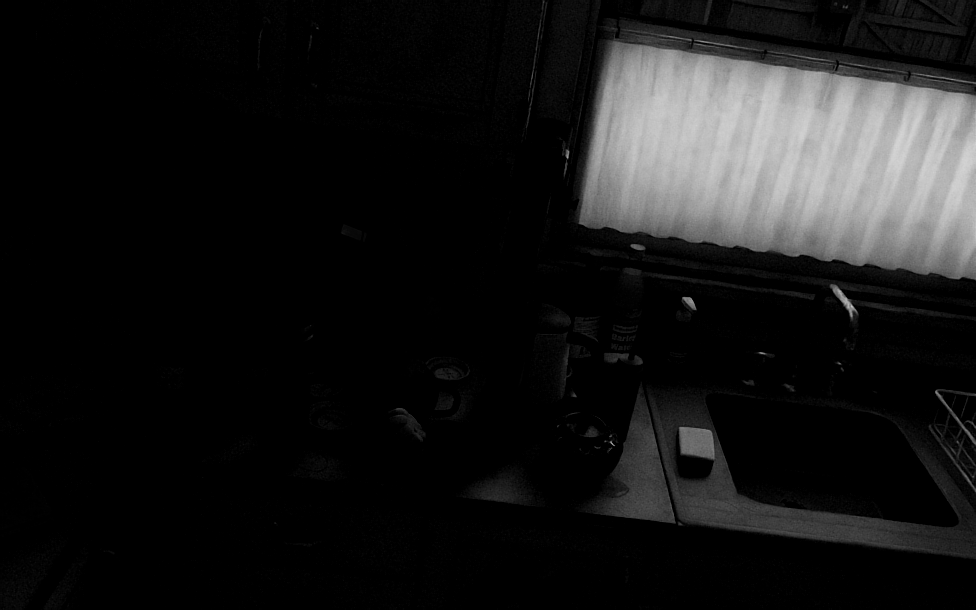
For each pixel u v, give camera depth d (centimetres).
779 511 160.6
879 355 207.3
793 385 200.9
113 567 151.6
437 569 159.8
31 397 157.5
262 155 188.0
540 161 131.4
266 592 162.8
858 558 155.9
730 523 155.5
